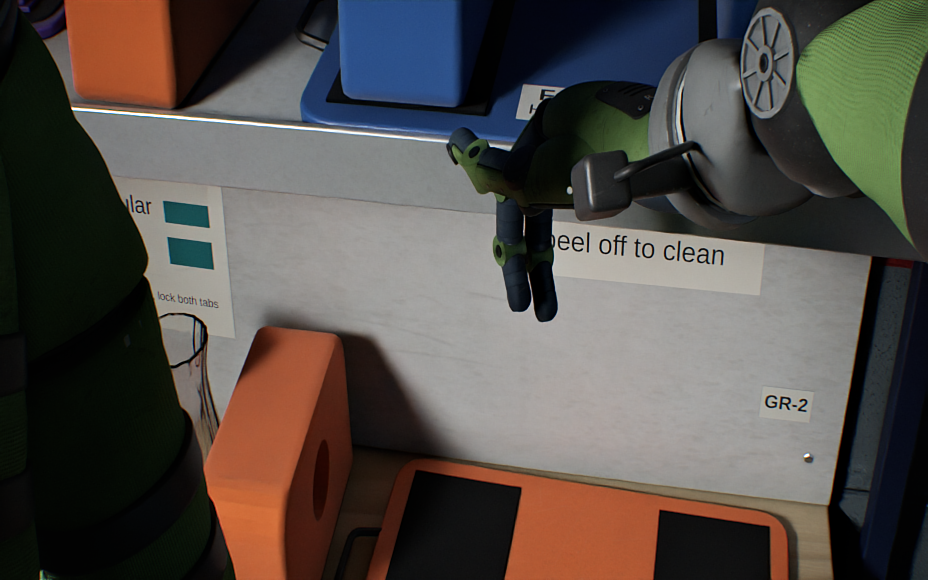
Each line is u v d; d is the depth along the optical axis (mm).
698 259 1086
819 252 1062
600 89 577
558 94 600
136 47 793
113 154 810
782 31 424
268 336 1135
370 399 1226
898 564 1233
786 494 1189
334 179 788
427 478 1204
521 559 1131
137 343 445
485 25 840
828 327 1095
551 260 685
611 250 1098
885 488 1142
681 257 1089
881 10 389
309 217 1140
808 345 1107
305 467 1038
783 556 1127
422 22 751
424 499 1184
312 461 1061
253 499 990
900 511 1152
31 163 393
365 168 780
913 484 1184
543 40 857
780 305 1093
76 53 805
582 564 1125
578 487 1197
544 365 1169
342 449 1178
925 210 362
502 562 1125
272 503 987
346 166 782
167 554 462
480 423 1215
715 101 462
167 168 807
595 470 1216
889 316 1103
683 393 1156
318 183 792
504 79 816
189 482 470
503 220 662
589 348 1151
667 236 1082
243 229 1160
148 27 785
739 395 1145
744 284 1090
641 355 1144
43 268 400
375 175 781
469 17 767
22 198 391
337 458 1159
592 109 569
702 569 1115
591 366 1160
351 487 1217
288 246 1160
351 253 1150
